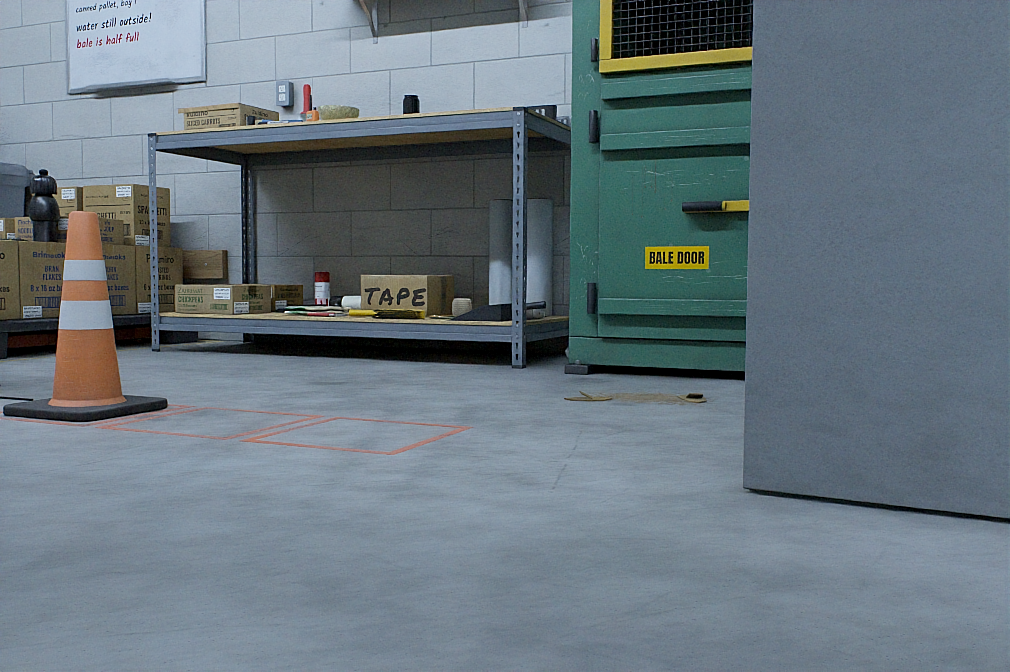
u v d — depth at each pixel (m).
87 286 2.103
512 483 1.430
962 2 1.200
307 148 4.171
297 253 4.325
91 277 2.108
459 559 1.044
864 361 1.281
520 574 0.993
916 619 0.868
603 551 1.078
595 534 1.149
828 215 1.294
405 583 0.962
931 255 1.233
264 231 4.391
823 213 1.297
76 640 0.807
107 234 4.042
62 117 4.852
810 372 1.317
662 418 2.100
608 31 2.939
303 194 4.294
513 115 3.181
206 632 0.827
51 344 3.839
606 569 1.011
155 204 3.820
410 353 3.836
